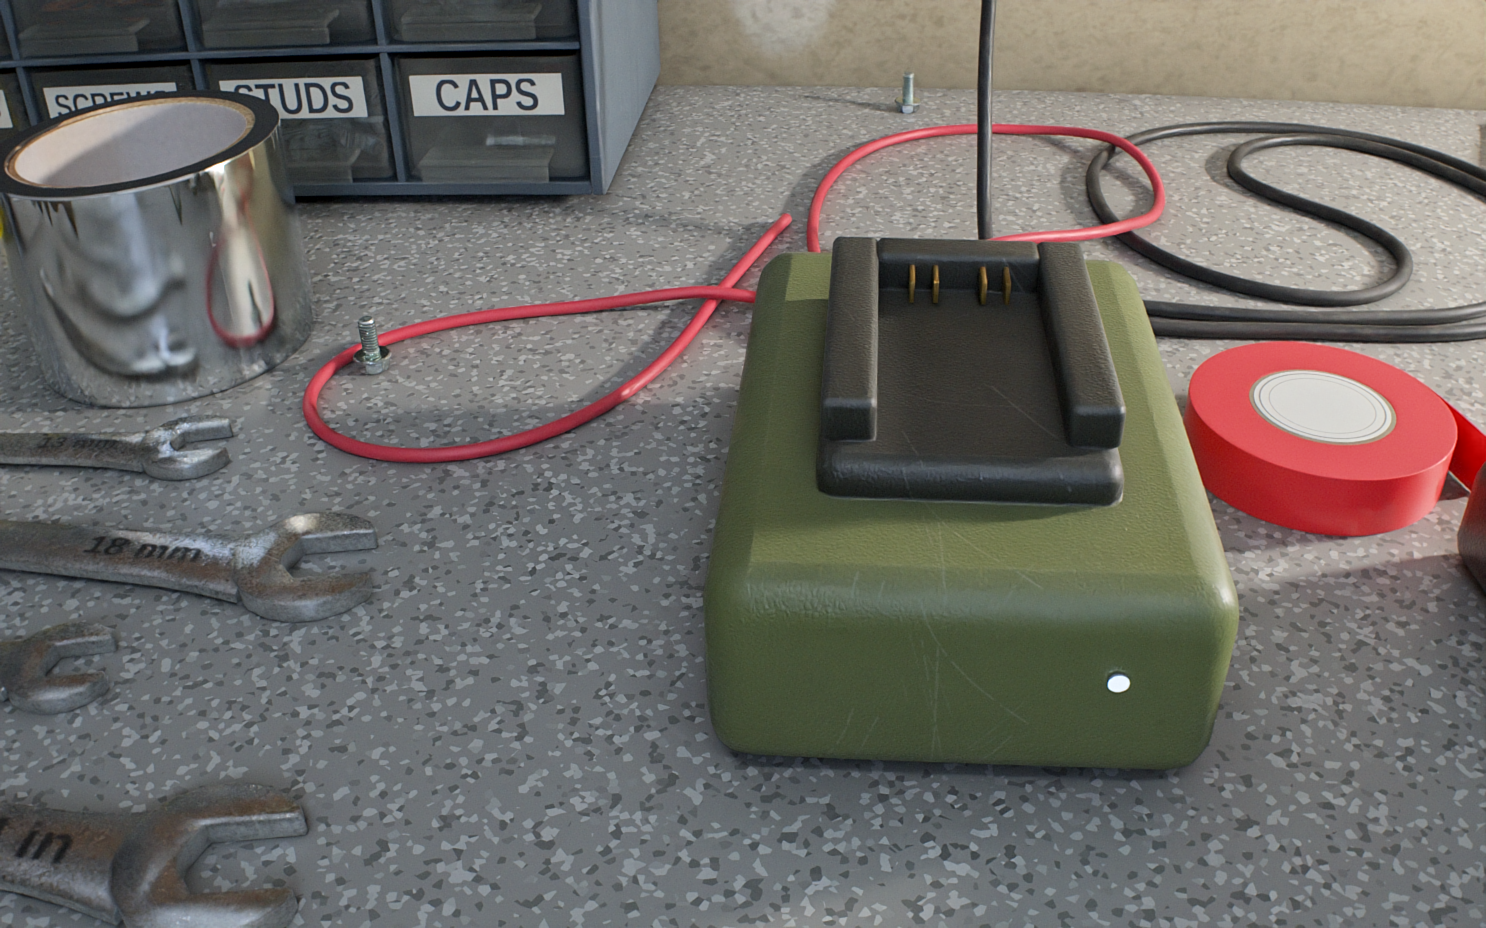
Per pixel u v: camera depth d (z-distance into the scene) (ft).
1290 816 0.963
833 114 2.168
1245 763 1.008
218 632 1.160
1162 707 0.932
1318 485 1.210
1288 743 1.023
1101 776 1.003
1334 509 1.218
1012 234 1.782
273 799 0.971
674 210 1.866
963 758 0.978
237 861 0.952
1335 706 1.053
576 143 1.988
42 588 1.214
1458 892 0.898
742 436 1.073
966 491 0.974
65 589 1.212
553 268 1.727
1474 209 1.846
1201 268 1.654
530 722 1.065
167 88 1.831
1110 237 1.771
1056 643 0.908
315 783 1.014
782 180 1.945
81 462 1.367
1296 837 0.946
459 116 2.104
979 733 0.960
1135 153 1.946
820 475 0.987
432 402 1.465
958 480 0.971
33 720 1.071
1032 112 2.166
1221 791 0.986
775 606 0.917
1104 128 2.104
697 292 1.605
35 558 1.217
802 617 0.917
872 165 1.986
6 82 2.213
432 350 1.560
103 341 1.426
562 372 1.510
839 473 0.978
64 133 1.524
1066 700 0.935
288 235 1.519
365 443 1.374
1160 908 0.902
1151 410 1.077
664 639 1.143
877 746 0.975
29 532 1.249
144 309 1.411
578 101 2.142
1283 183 1.920
